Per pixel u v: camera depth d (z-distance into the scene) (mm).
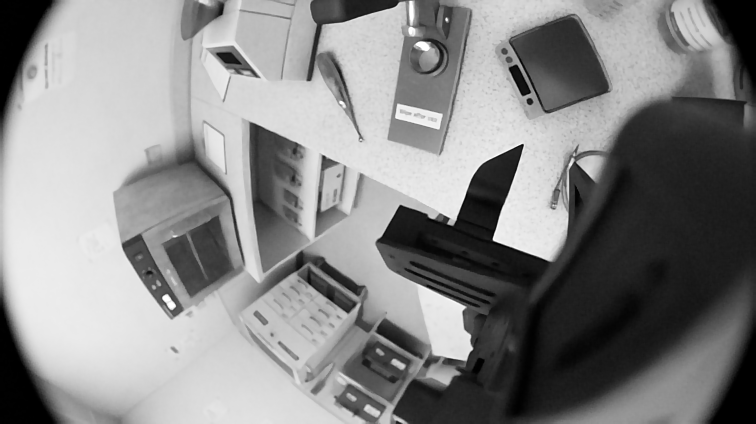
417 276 113
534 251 309
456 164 326
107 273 594
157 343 967
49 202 244
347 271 2075
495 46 229
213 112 648
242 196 723
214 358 1468
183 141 815
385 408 1357
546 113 227
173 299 638
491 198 99
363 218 1707
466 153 312
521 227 308
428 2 193
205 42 258
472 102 278
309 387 1575
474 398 52
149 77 529
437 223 107
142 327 841
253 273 981
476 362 76
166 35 488
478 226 98
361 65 333
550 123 235
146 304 864
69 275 363
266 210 1408
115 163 540
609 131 192
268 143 1169
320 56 330
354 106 372
